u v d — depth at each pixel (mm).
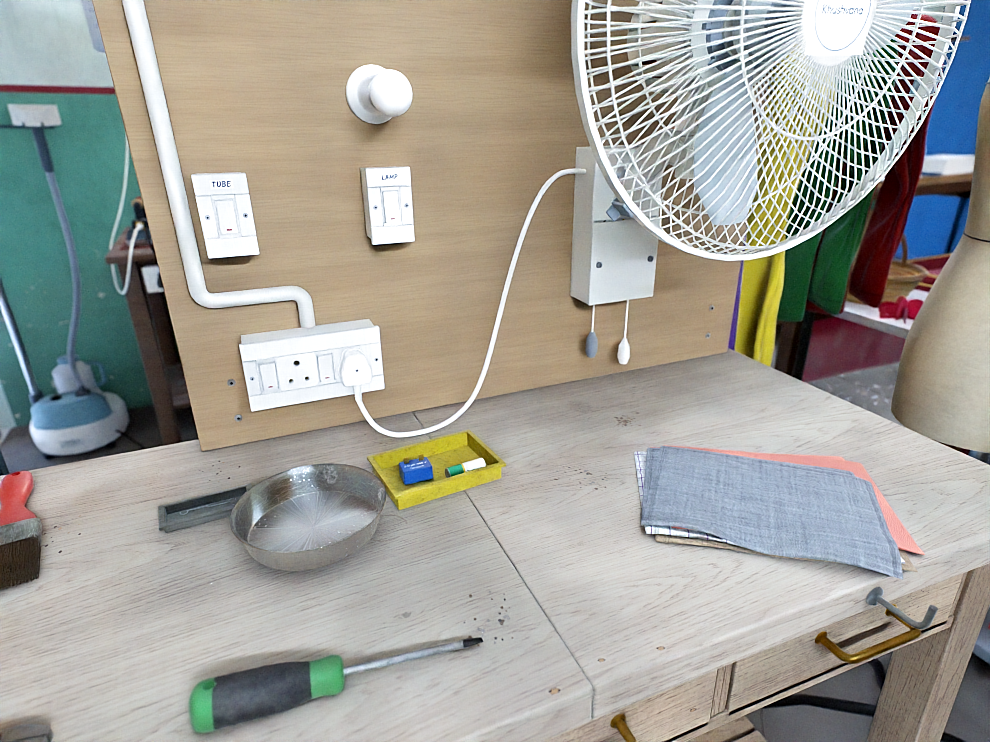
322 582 580
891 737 855
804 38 532
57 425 2398
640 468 752
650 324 1014
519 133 813
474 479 718
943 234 4964
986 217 877
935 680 782
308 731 444
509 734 453
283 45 677
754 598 557
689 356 1074
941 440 949
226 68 665
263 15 661
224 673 490
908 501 691
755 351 1324
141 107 649
